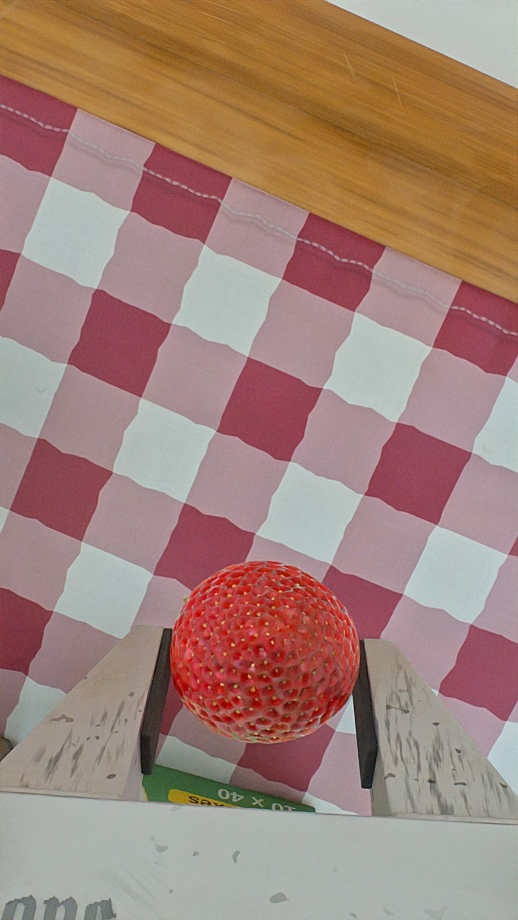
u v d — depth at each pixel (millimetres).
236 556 291
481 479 285
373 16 175
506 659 294
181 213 273
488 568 289
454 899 92
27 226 275
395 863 96
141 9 235
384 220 273
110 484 288
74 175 272
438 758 141
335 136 269
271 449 285
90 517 290
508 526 287
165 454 286
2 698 301
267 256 275
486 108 199
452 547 288
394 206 272
